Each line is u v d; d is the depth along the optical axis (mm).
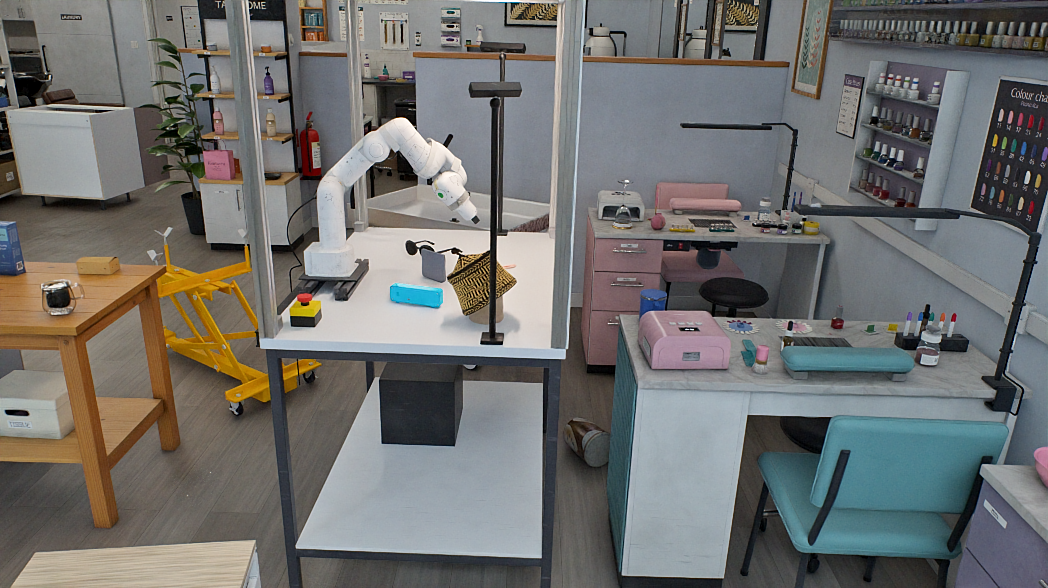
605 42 8960
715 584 2391
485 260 2078
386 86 9716
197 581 1483
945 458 1800
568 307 1944
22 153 6576
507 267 2596
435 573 2470
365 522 2347
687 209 3915
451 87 4332
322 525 2328
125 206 6877
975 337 2437
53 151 6521
